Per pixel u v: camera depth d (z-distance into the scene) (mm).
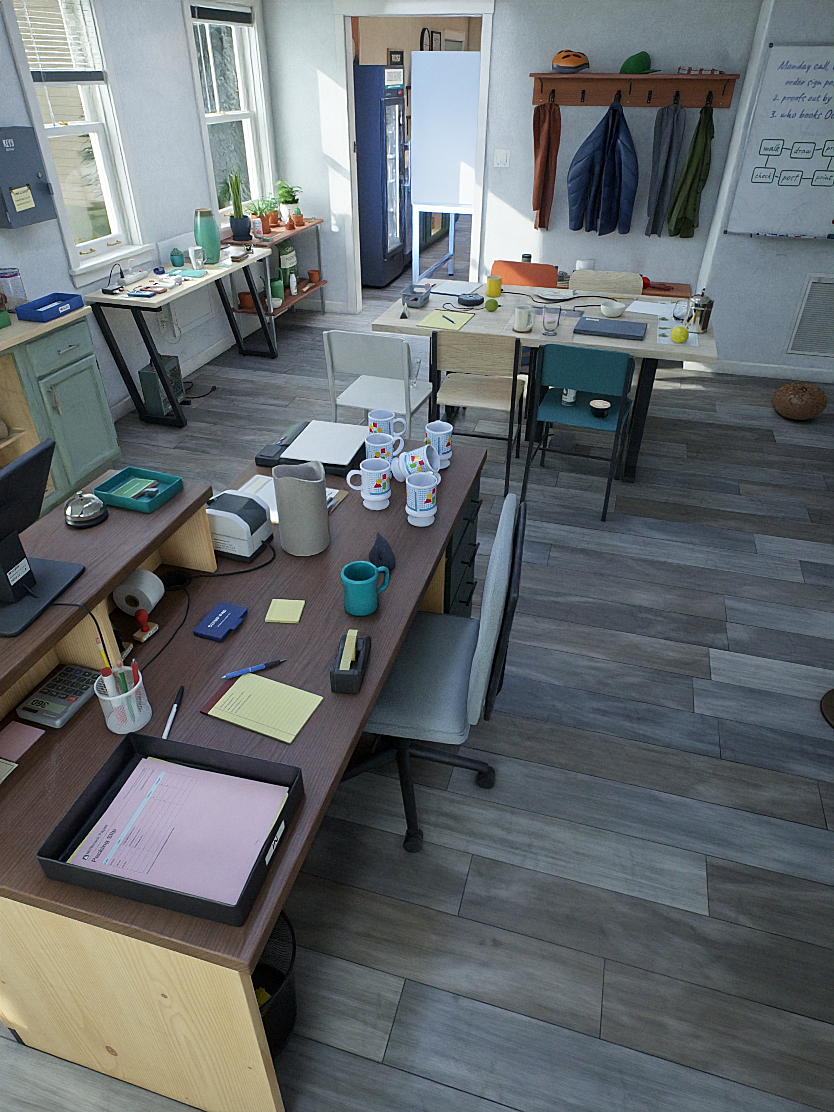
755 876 1916
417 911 1827
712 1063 1559
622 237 5289
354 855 1953
